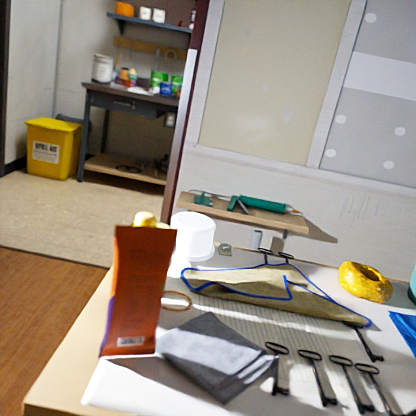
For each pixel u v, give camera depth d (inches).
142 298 20.55
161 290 20.75
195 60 82.68
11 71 135.52
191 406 20.08
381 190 83.29
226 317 27.76
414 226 85.78
